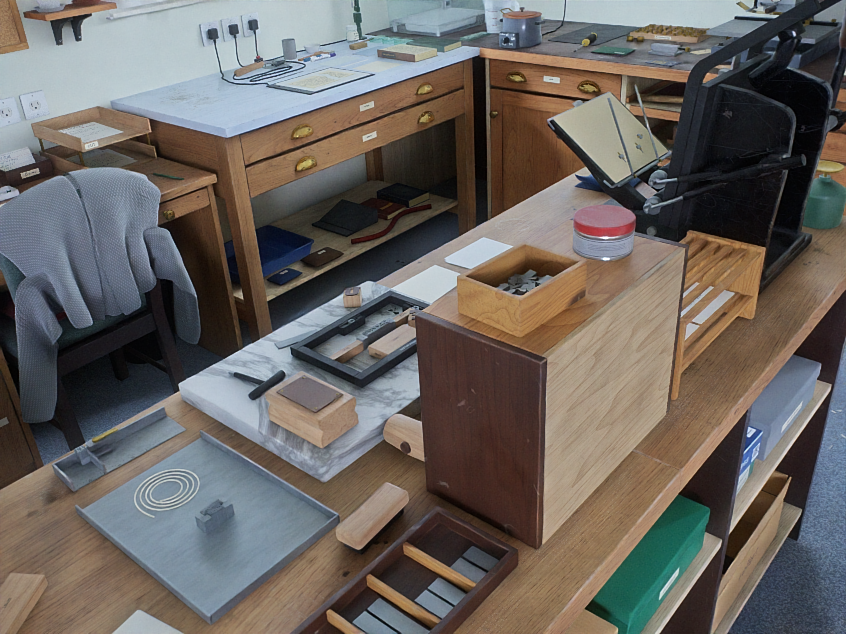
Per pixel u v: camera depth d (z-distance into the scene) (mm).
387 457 1104
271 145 2736
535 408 846
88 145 2563
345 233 3461
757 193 1376
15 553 985
